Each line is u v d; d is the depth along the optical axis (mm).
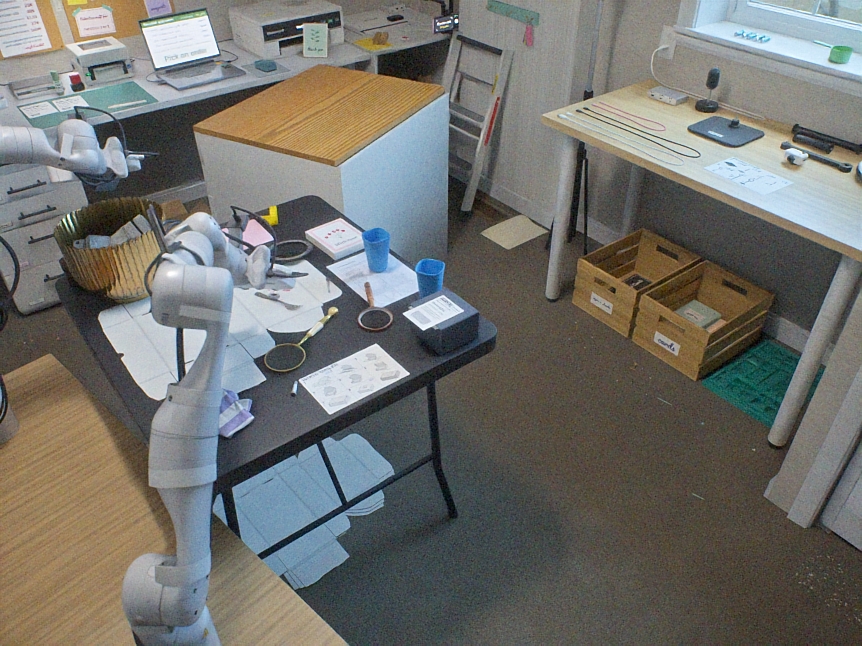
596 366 2658
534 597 1918
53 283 2894
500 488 2211
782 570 1976
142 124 3391
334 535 2072
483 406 2497
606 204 3244
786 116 2421
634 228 3163
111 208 1795
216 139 2482
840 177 2110
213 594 1319
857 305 1708
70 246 1602
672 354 2627
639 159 2243
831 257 2484
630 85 2887
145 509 1473
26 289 2840
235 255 1378
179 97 2823
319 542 2051
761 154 2241
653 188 2993
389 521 2117
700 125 2397
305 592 1936
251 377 1520
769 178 2108
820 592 1922
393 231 2729
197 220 1256
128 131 3367
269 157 2406
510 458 2307
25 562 1377
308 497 2179
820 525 2087
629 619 1866
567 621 1863
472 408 2489
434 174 2899
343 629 1852
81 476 1544
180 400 975
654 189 2991
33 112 2705
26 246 2758
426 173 2832
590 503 2162
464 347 1597
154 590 970
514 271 3168
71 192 2761
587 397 2528
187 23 3024
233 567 1364
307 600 1918
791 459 2040
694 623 1856
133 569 988
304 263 1872
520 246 3334
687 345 2551
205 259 1133
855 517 1972
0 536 1424
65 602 1309
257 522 2108
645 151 2266
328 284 1746
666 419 2439
